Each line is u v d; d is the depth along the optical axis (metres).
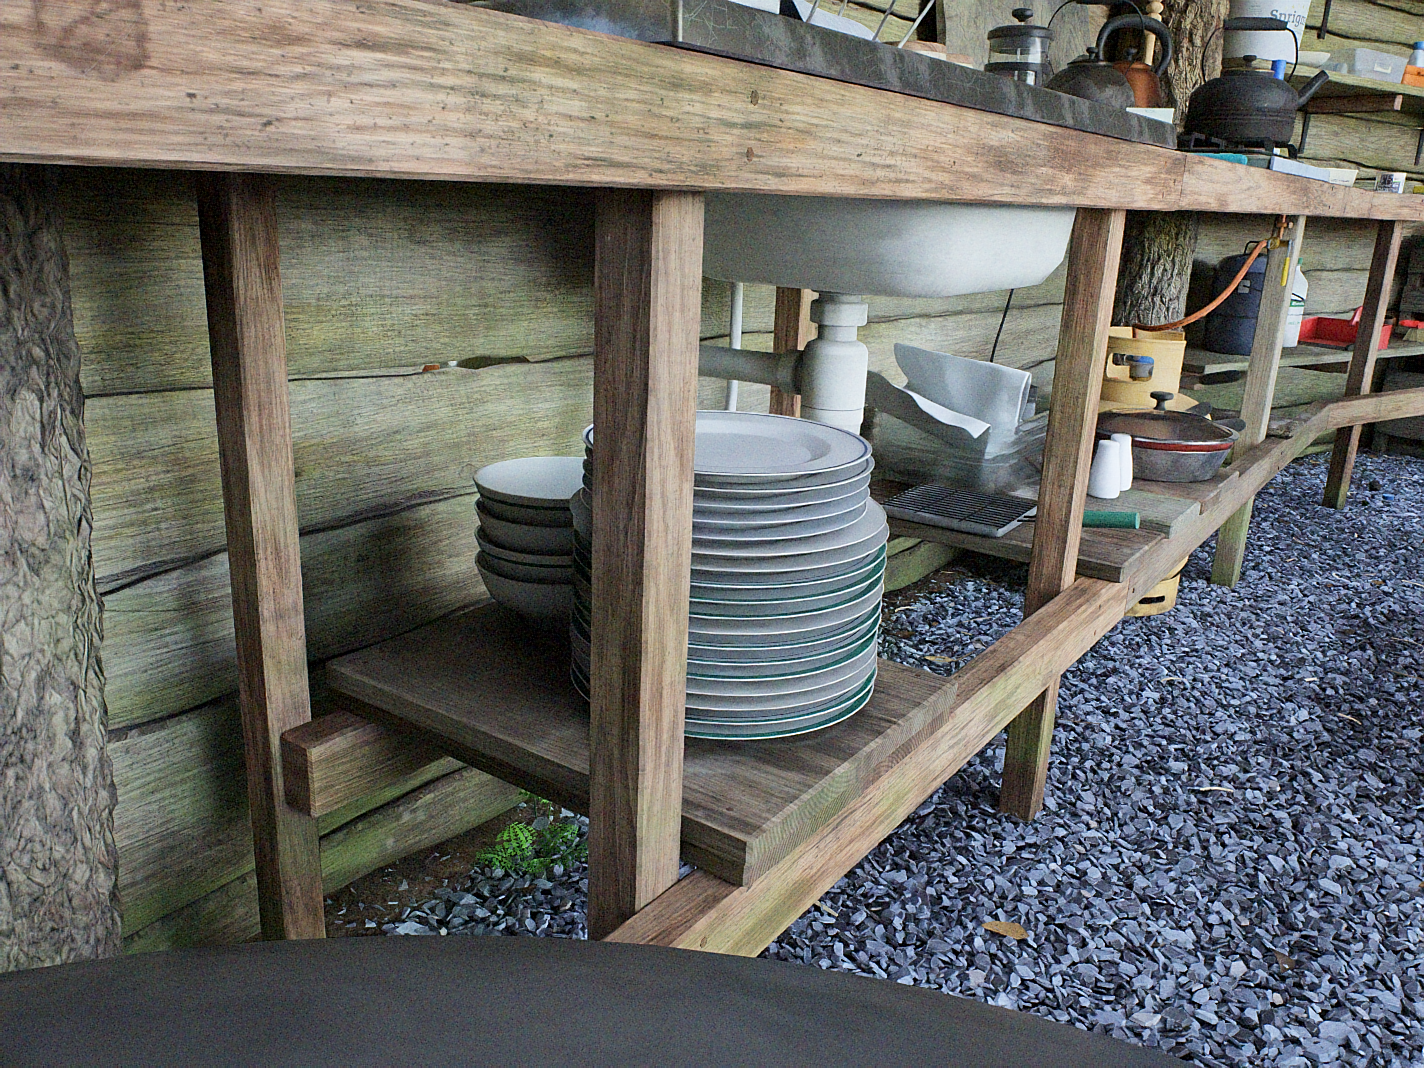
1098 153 1.134
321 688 1.262
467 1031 0.143
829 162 0.721
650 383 0.693
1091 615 1.473
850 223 1.102
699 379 1.723
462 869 1.425
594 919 0.829
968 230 1.091
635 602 0.738
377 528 1.281
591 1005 0.152
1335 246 3.790
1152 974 1.298
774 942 1.351
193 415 1.071
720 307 1.731
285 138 0.412
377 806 1.397
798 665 0.912
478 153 0.486
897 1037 0.153
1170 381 2.294
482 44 0.477
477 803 1.502
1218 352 3.287
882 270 1.104
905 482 1.985
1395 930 1.394
